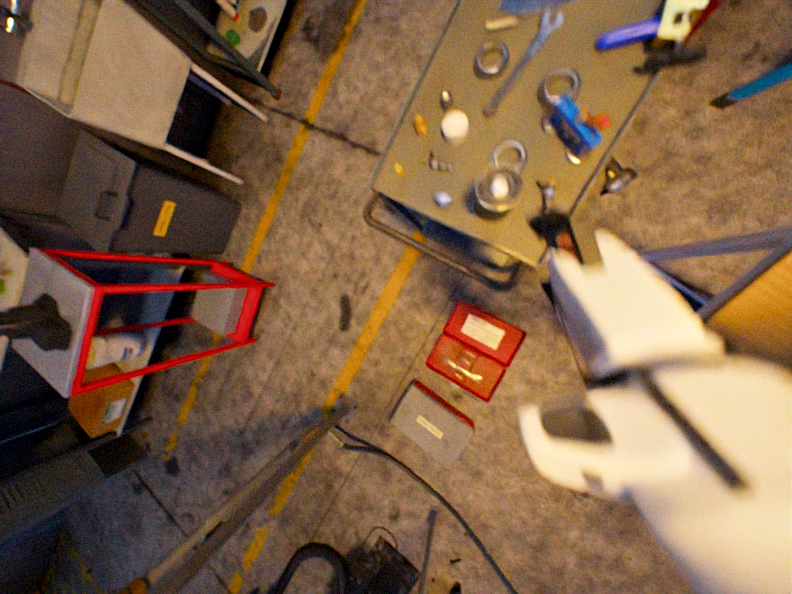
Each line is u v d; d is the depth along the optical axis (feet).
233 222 6.218
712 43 3.525
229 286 4.763
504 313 4.356
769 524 0.283
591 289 0.568
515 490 4.296
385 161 2.090
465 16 1.892
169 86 4.247
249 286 5.199
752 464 0.311
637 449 0.383
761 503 0.292
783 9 3.309
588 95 1.648
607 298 0.537
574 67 1.673
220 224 5.942
